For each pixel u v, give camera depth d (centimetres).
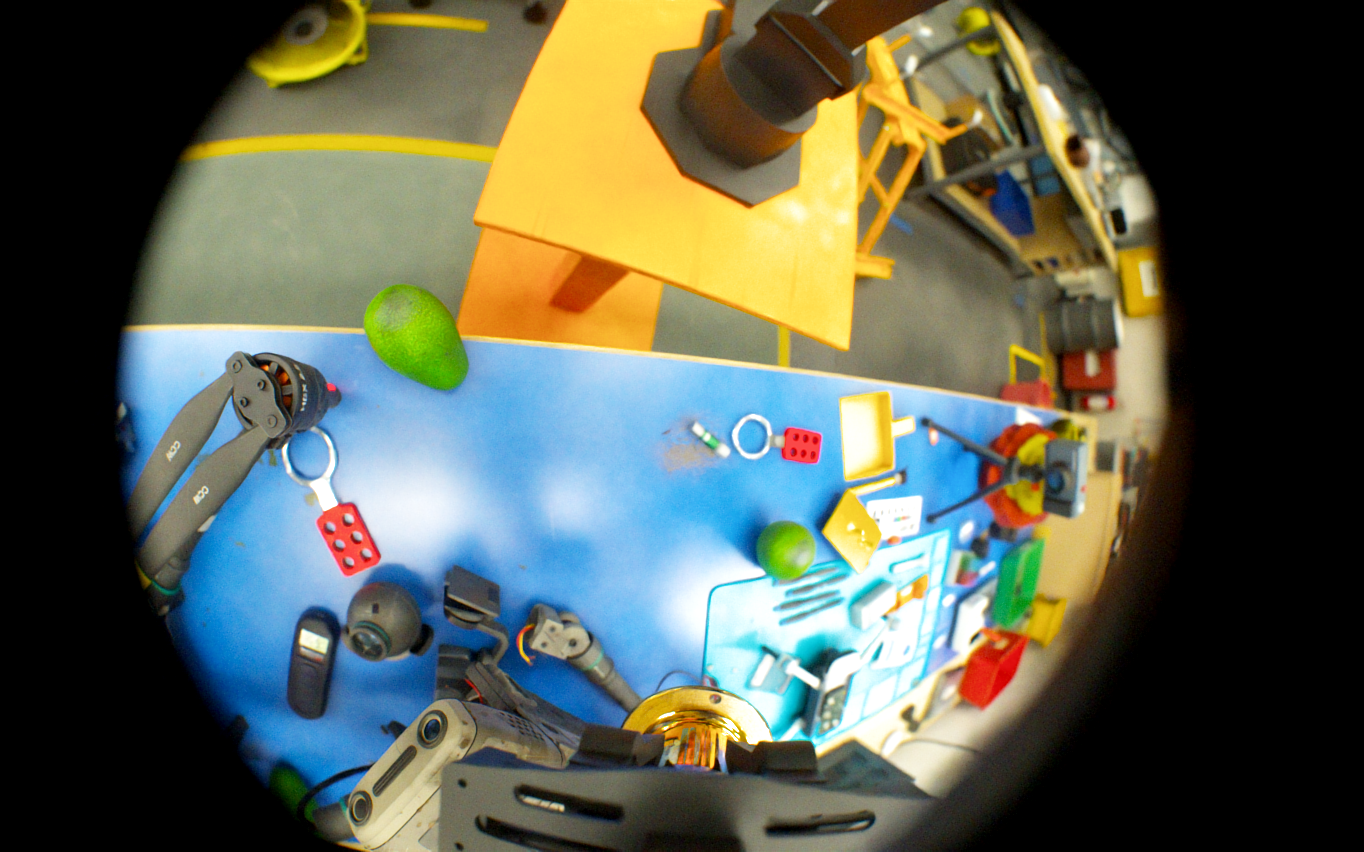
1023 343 256.2
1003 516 68.3
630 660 41.0
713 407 44.7
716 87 32.4
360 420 30.5
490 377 35.2
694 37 39.0
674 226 38.1
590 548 39.2
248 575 25.4
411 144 92.9
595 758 11.7
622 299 118.7
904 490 60.3
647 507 41.7
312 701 25.5
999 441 69.5
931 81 214.4
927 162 166.7
